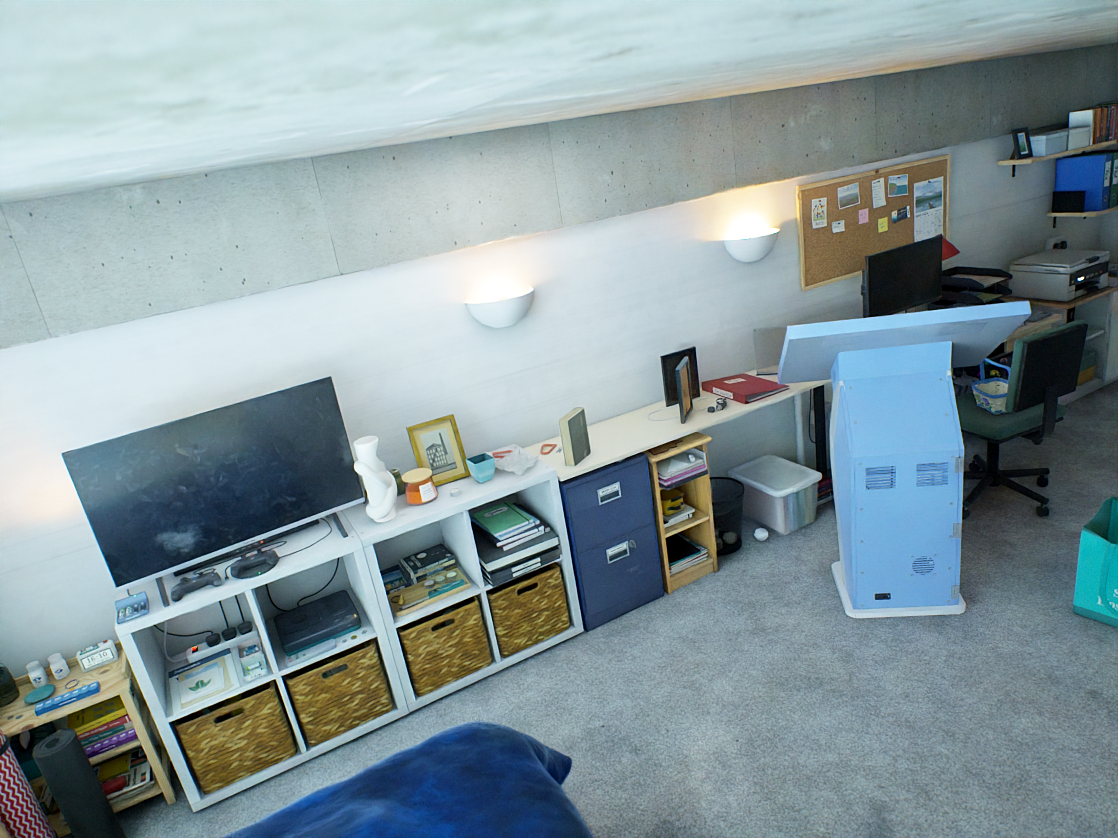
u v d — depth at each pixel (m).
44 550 2.483
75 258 2.296
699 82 1.946
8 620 2.479
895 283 3.641
